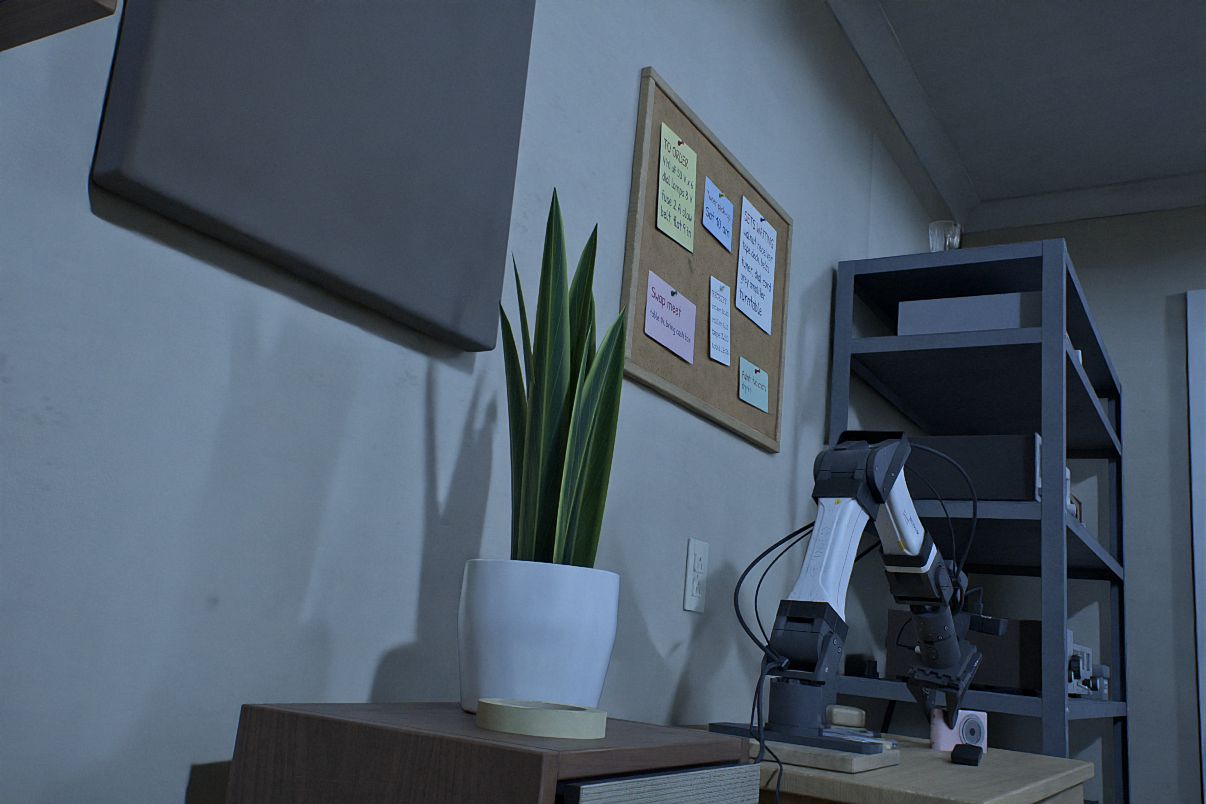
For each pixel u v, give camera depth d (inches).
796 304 85.16
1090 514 123.58
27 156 30.80
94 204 32.51
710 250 70.06
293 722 31.92
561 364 39.54
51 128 31.44
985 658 81.25
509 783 27.65
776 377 79.62
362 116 40.06
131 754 33.05
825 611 51.20
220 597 36.01
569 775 28.28
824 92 92.62
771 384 78.71
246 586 36.96
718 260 71.12
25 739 30.25
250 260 37.54
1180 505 119.23
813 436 87.68
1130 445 123.15
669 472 65.00
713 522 70.29
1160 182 125.95
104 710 32.31
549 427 39.25
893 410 108.70
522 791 27.40
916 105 113.35
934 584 61.25
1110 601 117.81
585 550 39.84
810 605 51.90
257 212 35.57
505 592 36.56
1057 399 80.51
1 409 29.90
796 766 46.12
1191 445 119.47
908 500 60.23
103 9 24.82
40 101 31.19
